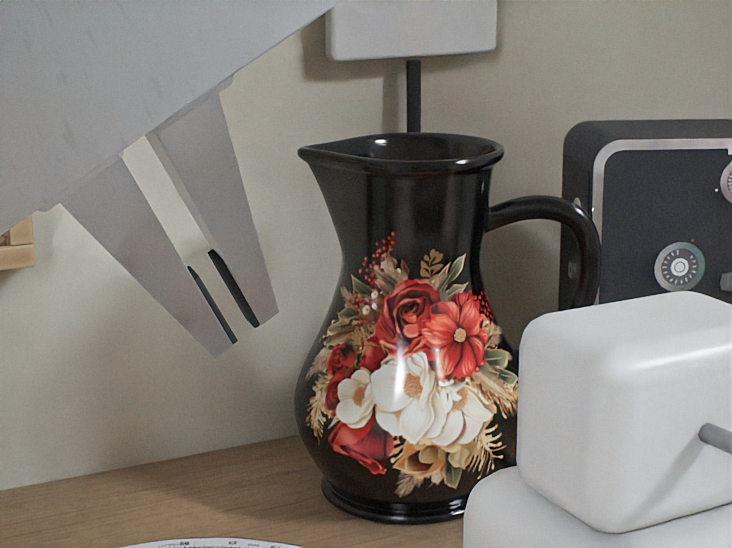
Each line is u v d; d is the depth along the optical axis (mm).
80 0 256
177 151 320
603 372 275
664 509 286
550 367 289
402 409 504
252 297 371
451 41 604
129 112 279
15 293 551
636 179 538
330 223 613
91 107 272
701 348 283
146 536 517
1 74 255
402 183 494
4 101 259
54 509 541
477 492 323
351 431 510
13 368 558
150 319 582
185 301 355
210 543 504
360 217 509
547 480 296
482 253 657
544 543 296
